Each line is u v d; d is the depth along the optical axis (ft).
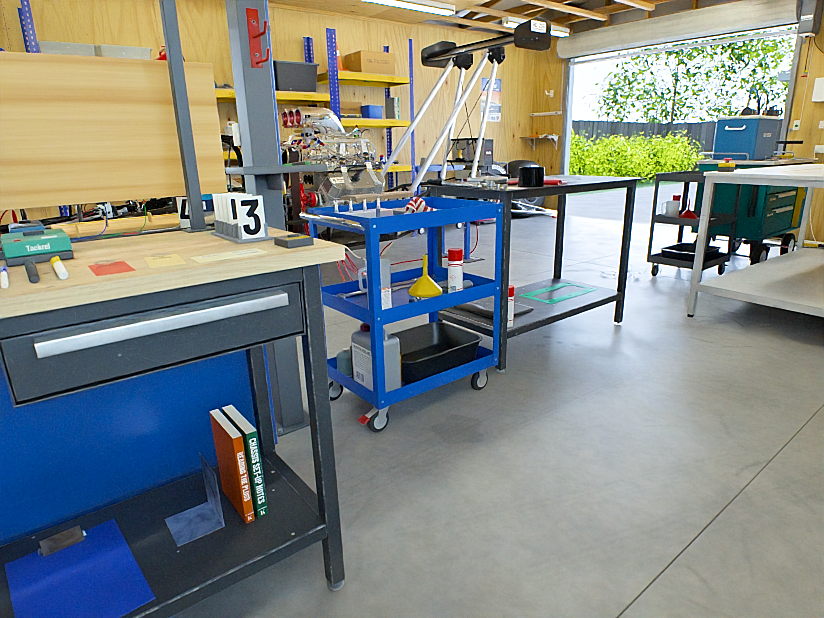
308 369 3.753
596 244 19.201
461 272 7.275
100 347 2.832
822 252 13.484
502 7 22.702
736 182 9.713
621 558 4.626
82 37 14.647
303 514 4.230
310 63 17.435
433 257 8.511
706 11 18.866
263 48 5.640
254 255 3.220
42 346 2.563
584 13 20.080
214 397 5.116
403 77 19.613
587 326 10.588
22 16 13.702
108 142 4.136
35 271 2.724
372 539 4.940
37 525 4.364
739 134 14.039
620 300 10.393
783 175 9.035
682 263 13.545
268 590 4.376
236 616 4.127
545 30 14.959
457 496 5.527
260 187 5.982
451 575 4.497
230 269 3.042
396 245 19.862
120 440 4.644
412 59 19.659
